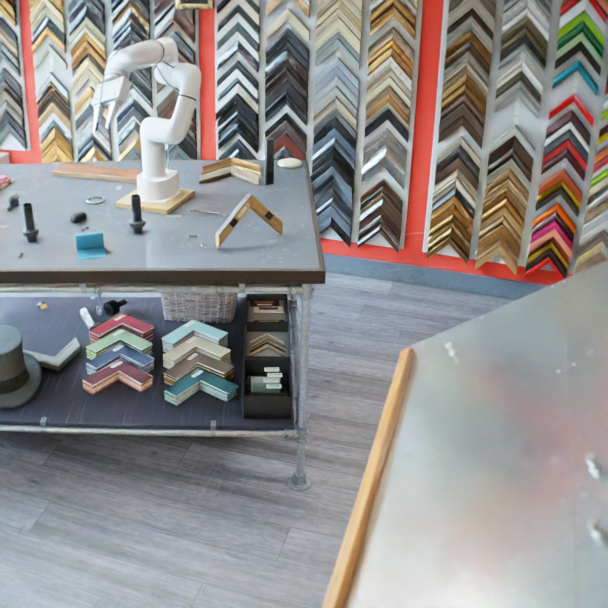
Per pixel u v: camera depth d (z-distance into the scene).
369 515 1.062
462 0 3.191
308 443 2.783
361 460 2.701
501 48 3.237
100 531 2.337
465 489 0.986
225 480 2.588
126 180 2.745
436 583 0.854
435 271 3.892
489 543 0.861
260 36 3.553
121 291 2.186
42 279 2.094
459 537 0.905
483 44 3.260
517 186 3.532
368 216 3.822
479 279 3.842
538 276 3.747
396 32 3.339
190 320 3.037
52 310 3.101
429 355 1.415
